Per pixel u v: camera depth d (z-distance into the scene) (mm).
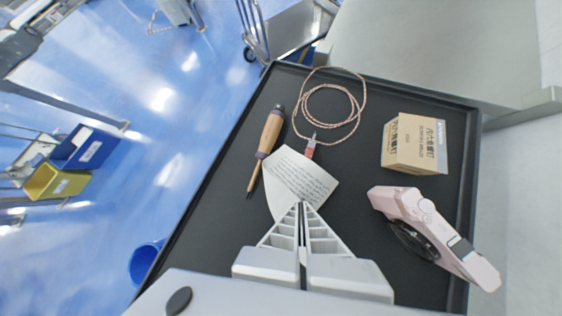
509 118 235
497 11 285
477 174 197
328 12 1302
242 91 1506
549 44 237
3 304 1117
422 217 142
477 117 224
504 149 242
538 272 167
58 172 1195
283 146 257
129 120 1596
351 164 237
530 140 217
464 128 231
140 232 1162
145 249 928
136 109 1638
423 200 146
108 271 1094
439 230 137
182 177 1273
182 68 1762
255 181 250
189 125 1455
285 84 311
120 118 1627
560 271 154
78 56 2212
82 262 1145
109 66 1999
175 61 1827
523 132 228
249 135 282
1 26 3151
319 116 275
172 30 2073
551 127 201
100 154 1398
